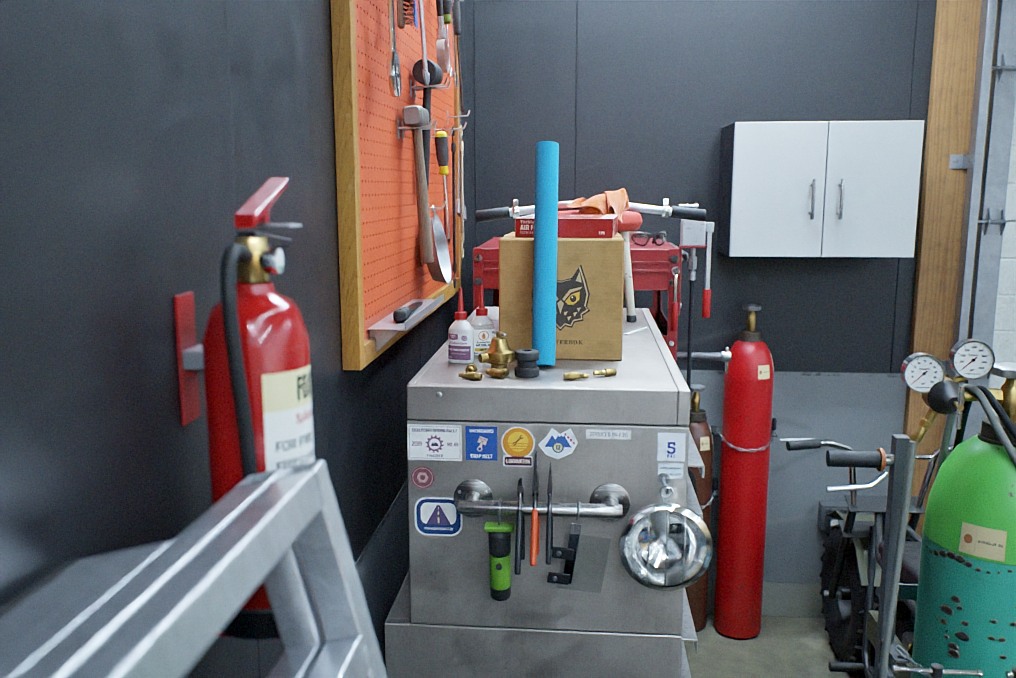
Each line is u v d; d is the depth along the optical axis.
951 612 1.526
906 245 3.069
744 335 3.340
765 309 3.468
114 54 0.821
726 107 3.353
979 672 1.333
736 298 3.471
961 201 3.294
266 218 0.967
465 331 1.780
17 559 0.690
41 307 0.716
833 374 3.484
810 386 3.502
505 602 1.654
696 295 3.483
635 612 1.633
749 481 3.371
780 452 3.558
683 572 1.515
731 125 3.129
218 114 1.054
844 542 3.129
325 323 1.502
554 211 1.758
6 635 0.608
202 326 1.019
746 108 3.347
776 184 3.075
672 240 3.456
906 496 1.577
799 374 3.497
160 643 0.546
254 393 0.918
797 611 3.664
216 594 0.625
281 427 0.935
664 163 3.409
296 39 1.332
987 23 3.096
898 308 3.420
